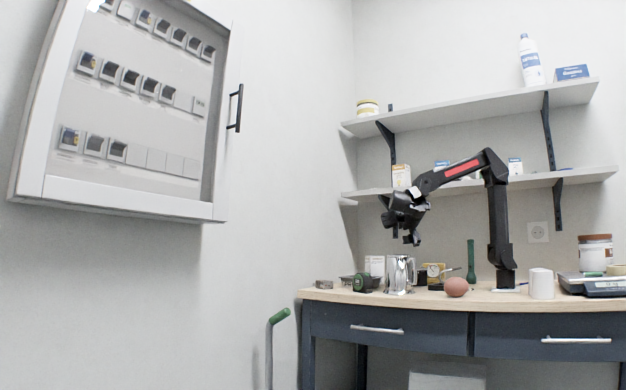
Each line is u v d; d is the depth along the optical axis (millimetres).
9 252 450
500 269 924
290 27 1262
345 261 1456
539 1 1223
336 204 1434
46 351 474
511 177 1046
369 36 1728
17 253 461
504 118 1272
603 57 1049
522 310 713
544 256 1103
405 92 1557
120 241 640
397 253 1453
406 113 1317
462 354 792
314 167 1314
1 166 450
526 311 707
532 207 1159
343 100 1593
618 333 583
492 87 1317
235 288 904
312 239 1254
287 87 1209
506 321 747
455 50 1437
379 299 936
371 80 1677
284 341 1054
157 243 717
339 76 1585
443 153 1407
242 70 1010
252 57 1055
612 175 909
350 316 1001
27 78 491
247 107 1018
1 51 447
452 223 1337
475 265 1252
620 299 584
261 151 1057
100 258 597
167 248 738
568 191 1087
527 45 1131
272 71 1140
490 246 943
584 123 1078
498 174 934
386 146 1571
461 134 1372
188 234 794
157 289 700
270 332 888
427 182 971
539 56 1108
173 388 687
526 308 708
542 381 1008
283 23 1223
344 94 1610
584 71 936
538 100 1102
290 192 1167
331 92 1497
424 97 1496
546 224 1111
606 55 1042
